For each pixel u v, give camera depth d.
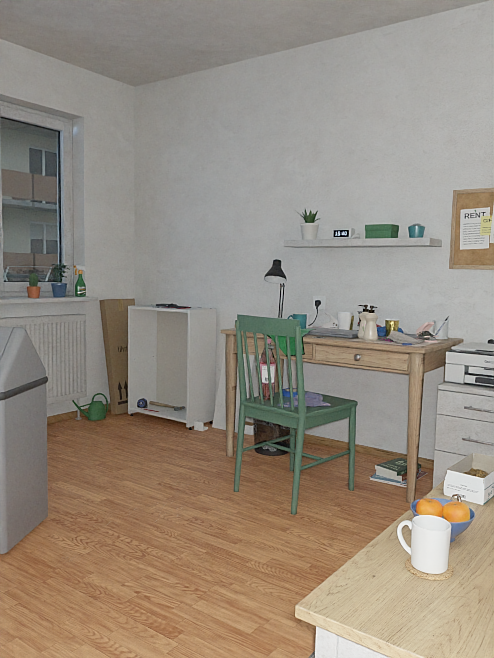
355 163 3.468
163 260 4.443
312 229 3.518
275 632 1.767
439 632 1.040
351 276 3.532
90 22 3.344
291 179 3.734
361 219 3.469
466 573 1.249
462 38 3.066
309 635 1.756
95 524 2.489
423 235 3.164
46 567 2.123
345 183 3.515
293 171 3.721
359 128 3.439
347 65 3.457
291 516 2.614
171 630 1.766
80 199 4.228
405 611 1.103
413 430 2.752
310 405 2.780
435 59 3.155
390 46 3.296
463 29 3.061
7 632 1.740
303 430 2.618
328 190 3.584
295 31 3.408
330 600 1.135
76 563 2.156
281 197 3.787
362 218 3.465
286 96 3.715
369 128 3.402
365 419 3.540
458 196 3.118
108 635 1.736
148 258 4.536
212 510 2.661
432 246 3.168
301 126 3.666
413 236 3.151
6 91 3.669
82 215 4.227
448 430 2.707
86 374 4.210
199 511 2.647
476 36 3.025
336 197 3.556
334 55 3.502
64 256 4.221
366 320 2.931
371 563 1.284
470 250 3.100
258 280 3.937
